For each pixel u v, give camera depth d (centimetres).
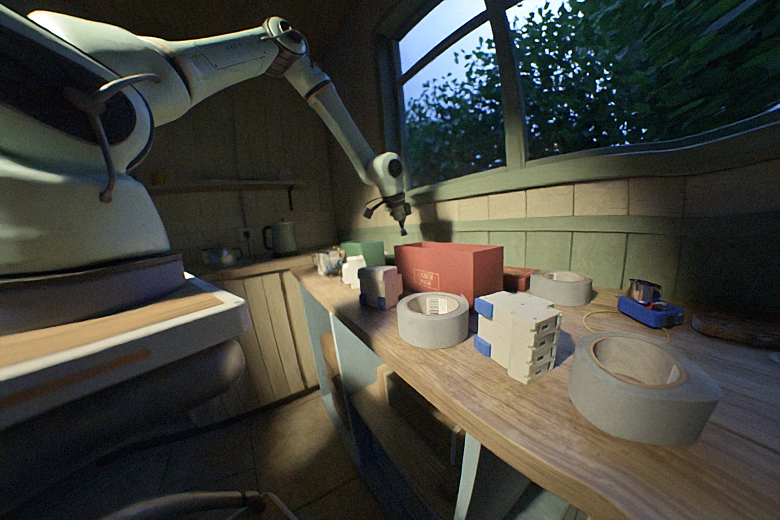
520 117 56.1
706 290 24.3
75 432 7.1
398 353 27.2
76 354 7.2
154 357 10.4
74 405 7.3
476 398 18.6
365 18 93.3
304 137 152.6
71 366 7.0
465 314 28.2
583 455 11.0
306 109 150.1
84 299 11.1
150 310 13.7
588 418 13.7
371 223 126.5
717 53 49.7
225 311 14.1
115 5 72.0
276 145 142.2
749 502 7.7
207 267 108.7
